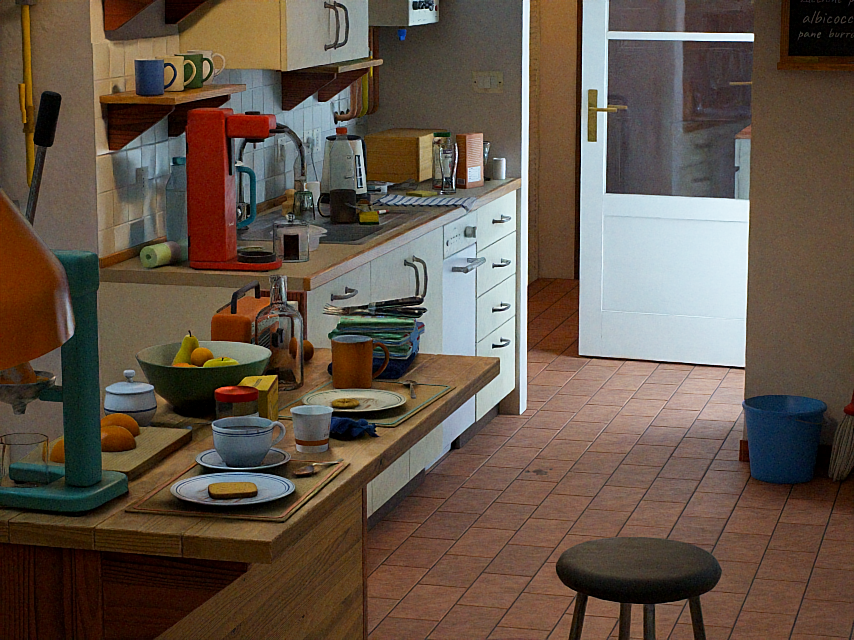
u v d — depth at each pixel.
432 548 6.215
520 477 7.036
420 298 4.180
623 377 8.645
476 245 7.275
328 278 5.629
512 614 5.604
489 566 6.034
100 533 3.079
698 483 6.961
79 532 3.088
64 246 5.660
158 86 5.594
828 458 7.156
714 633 5.448
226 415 3.804
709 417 7.917
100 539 3.081
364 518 4.422
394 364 4.133
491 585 5.856
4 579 3.170
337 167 7.006
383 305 4.189
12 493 3.162
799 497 6.777
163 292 5.604
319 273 5.561
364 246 6.049
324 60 6.361
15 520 3.116
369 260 5.984
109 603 3.133
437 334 6.820
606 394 8.321
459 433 7.167
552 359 9.020
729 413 7.983
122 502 3.215
